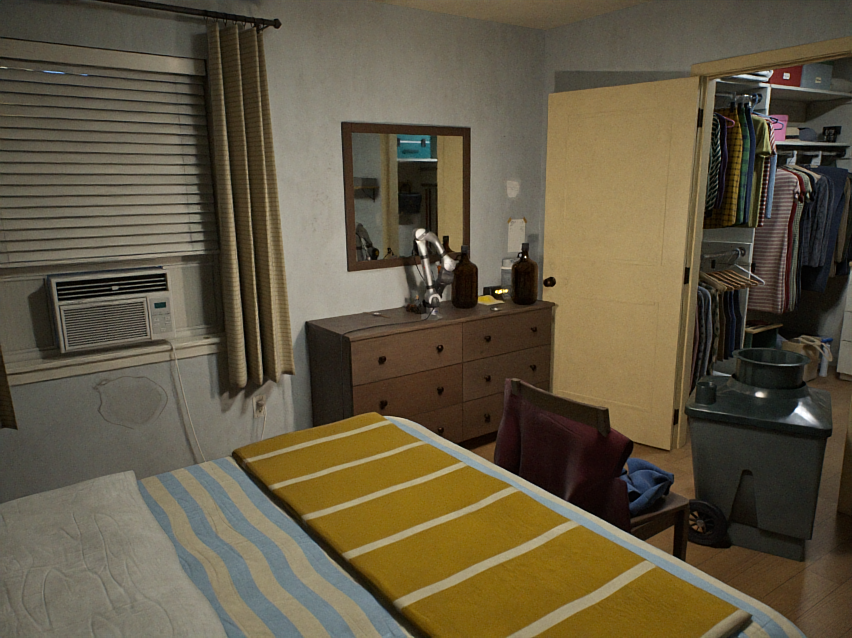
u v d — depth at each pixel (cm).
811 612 236.2
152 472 312.5
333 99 333.4
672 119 338.0
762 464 263.1
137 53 279.0
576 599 139.9
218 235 316.7
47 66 264.6
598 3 349.8
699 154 340.0
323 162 336.0
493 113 395.5
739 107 392.8
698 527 277.5
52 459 286.5
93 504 180.8
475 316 350.3
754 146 397.1
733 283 420.7
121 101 282.7
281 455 214.7
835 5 280.0
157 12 280.4
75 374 284.6
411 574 148.9
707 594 140.0
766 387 270.5
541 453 209.7
